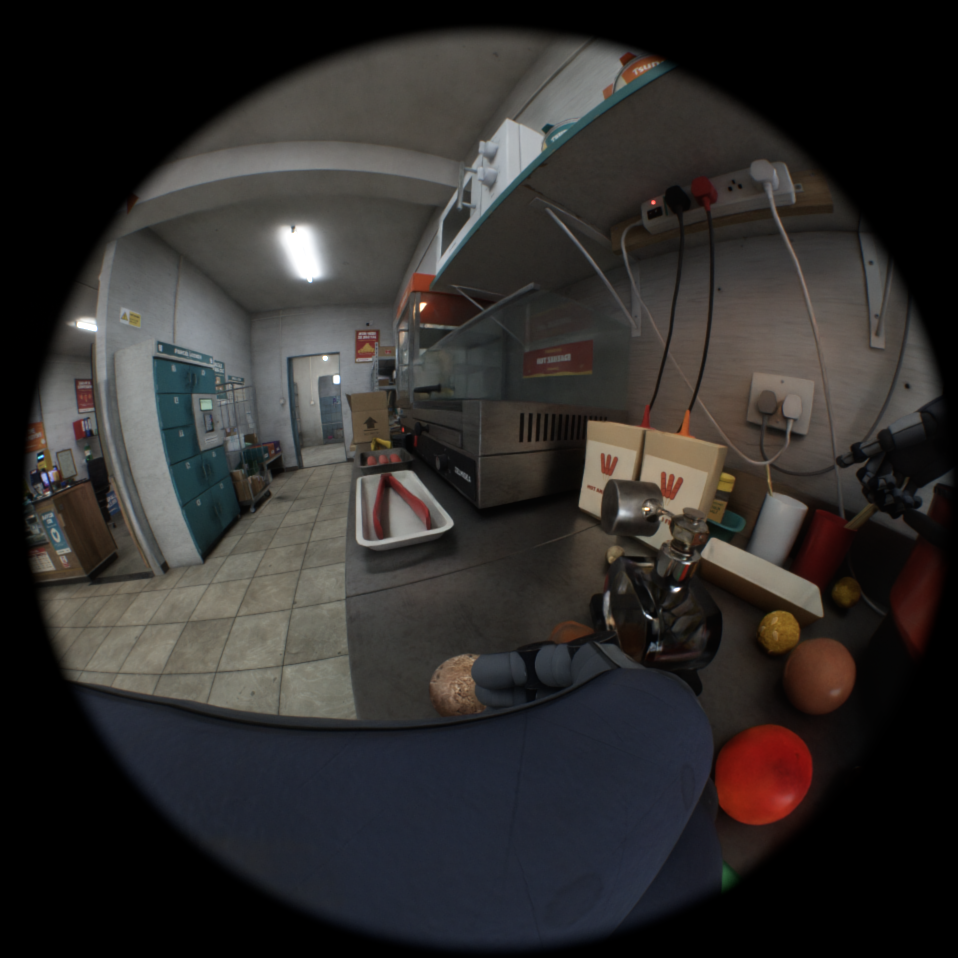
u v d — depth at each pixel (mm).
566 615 204
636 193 185
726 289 249
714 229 191
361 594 220
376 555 284
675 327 370
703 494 221
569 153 141
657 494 170
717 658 130
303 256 1631
